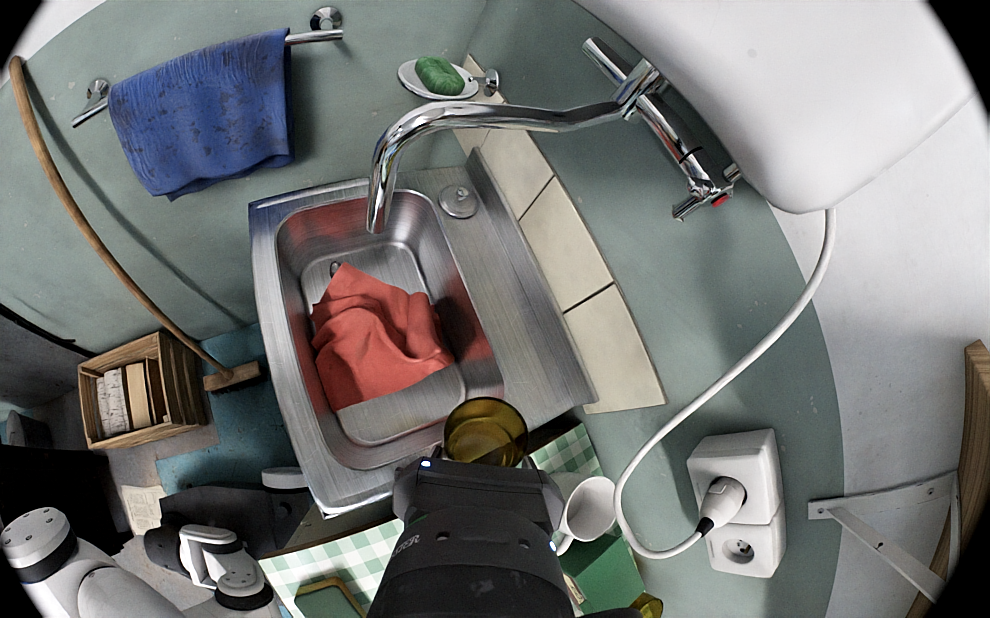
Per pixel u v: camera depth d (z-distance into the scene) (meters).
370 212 0.189
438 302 0.529
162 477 0.656
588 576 0.283
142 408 0.605
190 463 0.743
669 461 0.308
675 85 0.098
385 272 0.539
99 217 0.260
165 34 0.134
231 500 0.664
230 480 0.797
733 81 0.066
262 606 0.314
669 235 0.255
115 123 0.141
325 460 0.296
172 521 0.512
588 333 0.382
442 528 0.113
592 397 0.391
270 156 0.385
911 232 0.058
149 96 0.158
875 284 0.095
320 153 0.516
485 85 0.390
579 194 0.339
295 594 0.222
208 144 0.282
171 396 0.628
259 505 0.700
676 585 0.302
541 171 0.371
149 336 0.620
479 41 0.387
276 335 0.322
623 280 0.320
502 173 0.444
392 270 0.545
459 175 0.504
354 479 0.300
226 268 0.665
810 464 0.149
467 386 0.511
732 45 0.058
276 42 0.220
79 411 0.496
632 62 0.215
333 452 0.313
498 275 0.460
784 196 0.073
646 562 0.362
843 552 0.088
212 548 0.466
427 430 0.444
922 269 0.054
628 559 0.307
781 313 0.174
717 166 0.136
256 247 0.342
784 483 0.173
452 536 0.106
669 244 0.258
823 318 0.140
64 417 0.420
